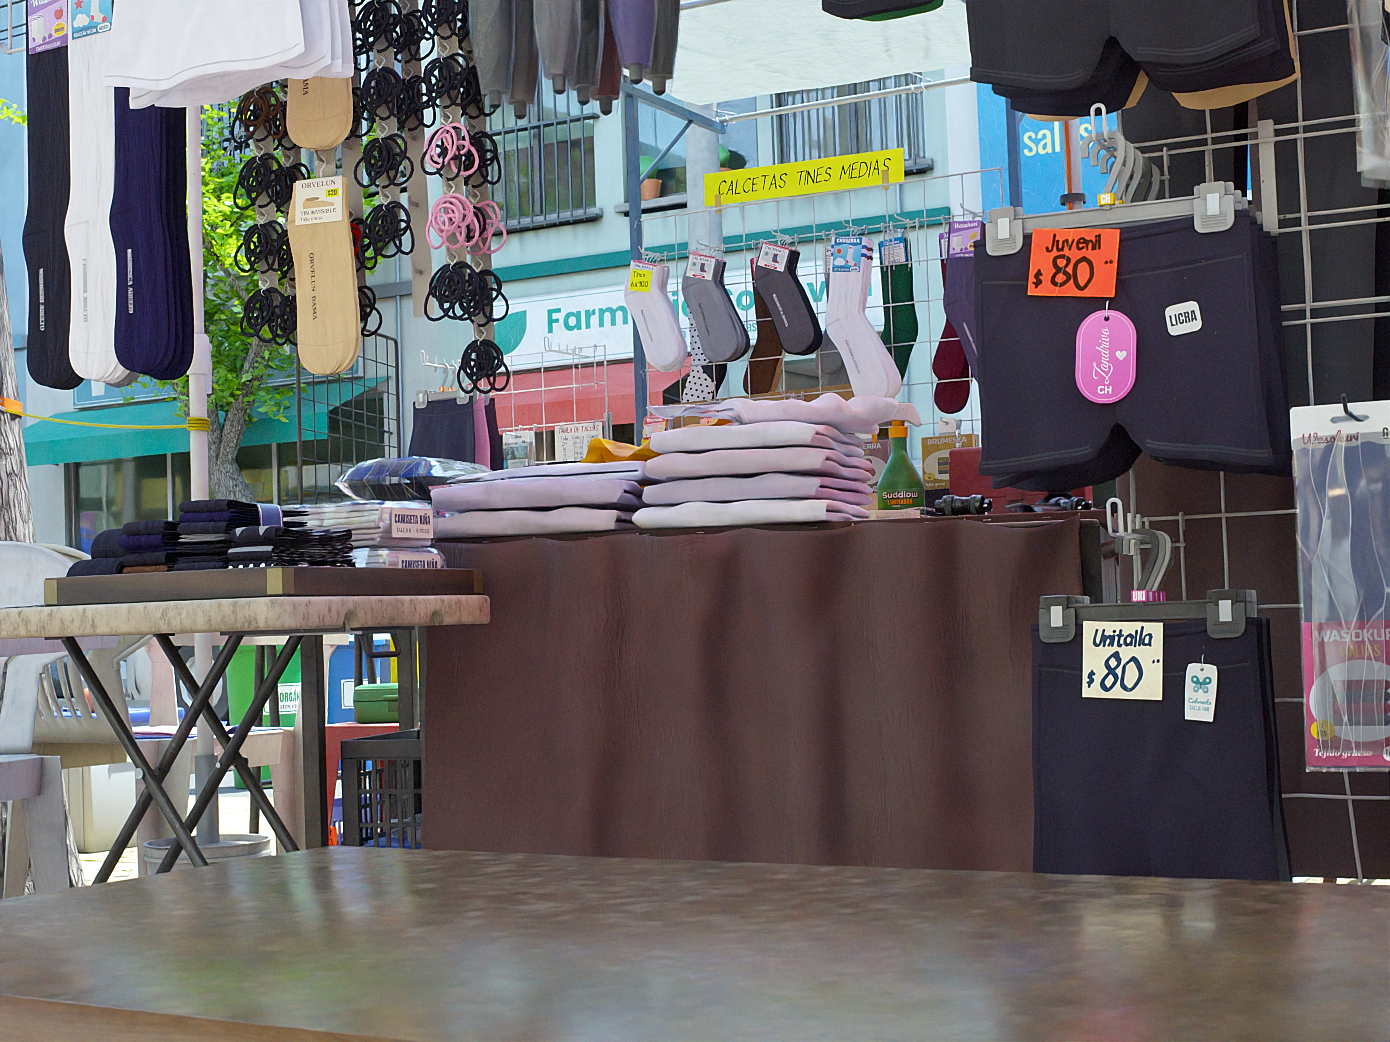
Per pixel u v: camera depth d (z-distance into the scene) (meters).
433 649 3.057
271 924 1.233
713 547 2.935
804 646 2.889
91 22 2.840
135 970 1.075
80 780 5.814
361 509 2.873
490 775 3.018
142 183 2.766
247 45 2.499
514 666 3.017
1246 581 2.358
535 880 1.410
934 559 2.856
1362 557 1.896
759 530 2.917
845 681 2.909
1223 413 1.995
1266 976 0.950
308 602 2.602
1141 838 2.089
